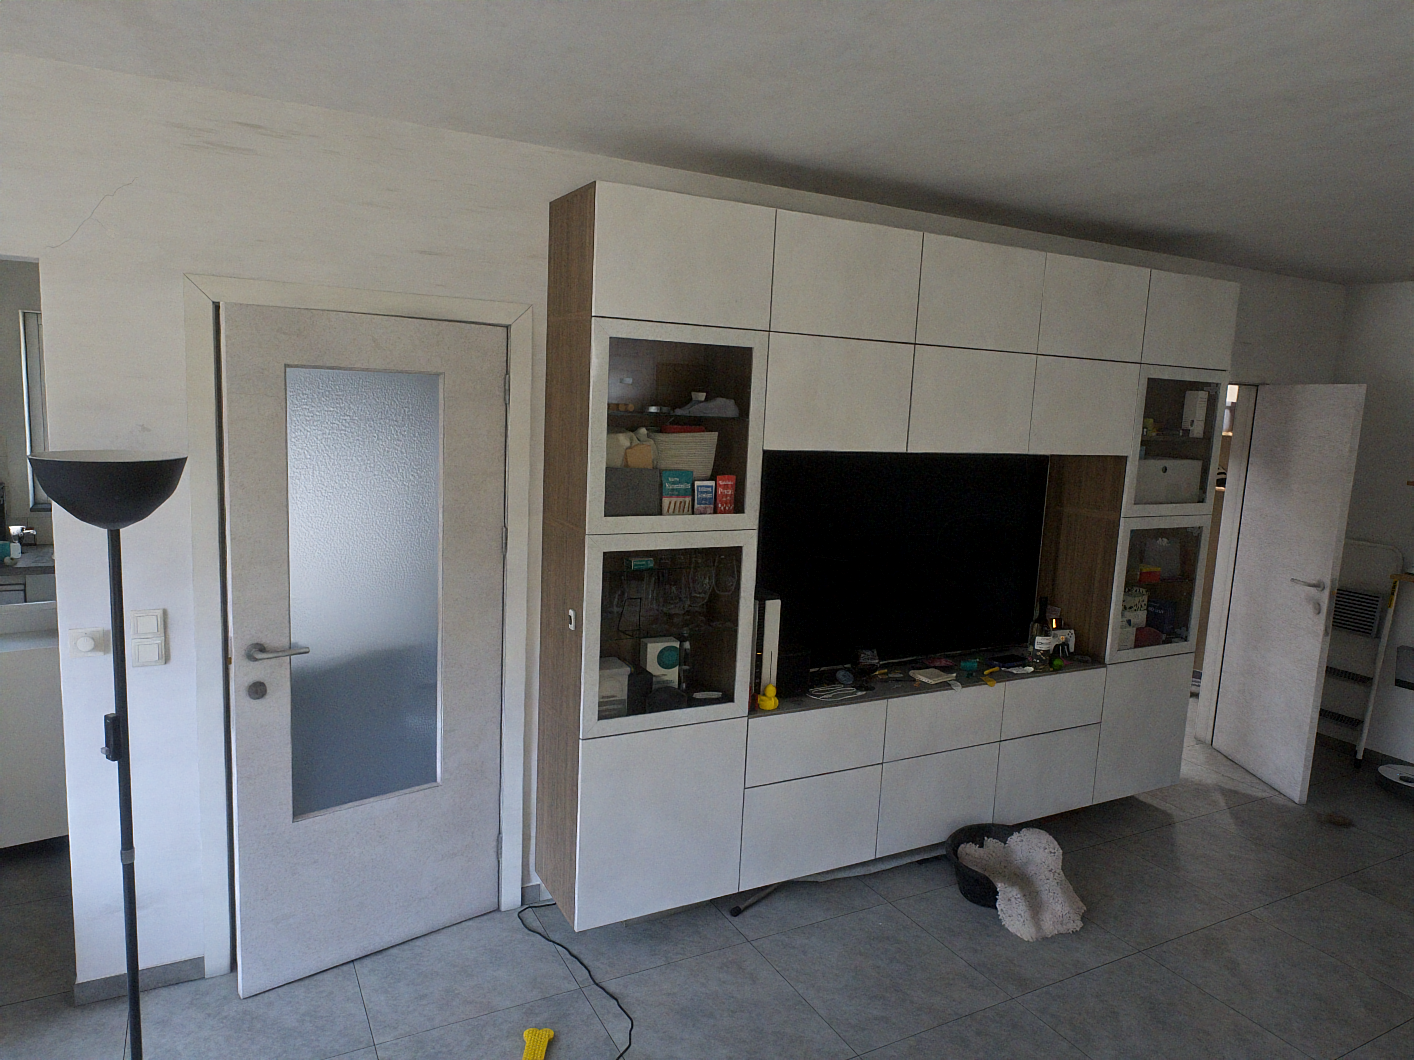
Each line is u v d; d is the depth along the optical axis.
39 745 3.370
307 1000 2.759
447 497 2.940
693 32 1.973
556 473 3.005
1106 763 4.103
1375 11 1.718
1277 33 1.836
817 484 3.480
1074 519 4.141
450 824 3.108
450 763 3.076
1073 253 4.136
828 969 3.029
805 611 3.540
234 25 2.057
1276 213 3.438
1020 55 2.015
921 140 2.703
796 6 1.817
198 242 2.560
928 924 3.317
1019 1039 2.736
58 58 2.337
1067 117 2.426
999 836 3.710
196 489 2.631
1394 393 4.969
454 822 3.116
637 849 3.022
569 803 2.978
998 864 3.596
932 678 3.633
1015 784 3.842
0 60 2.305
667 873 3.091
